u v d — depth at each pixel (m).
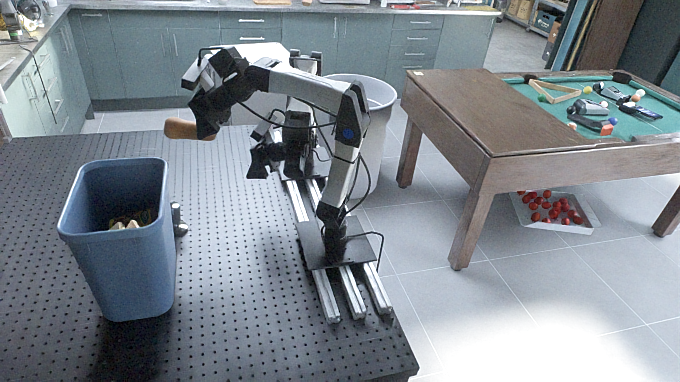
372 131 2.677
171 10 3.296
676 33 4.765
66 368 0.905
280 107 2.644
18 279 1.080
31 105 2.333
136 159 1.029
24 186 1.377
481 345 2.097
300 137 1.150
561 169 2.125
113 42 3.317
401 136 3.764
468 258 2.425
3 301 1.025
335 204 1.125
